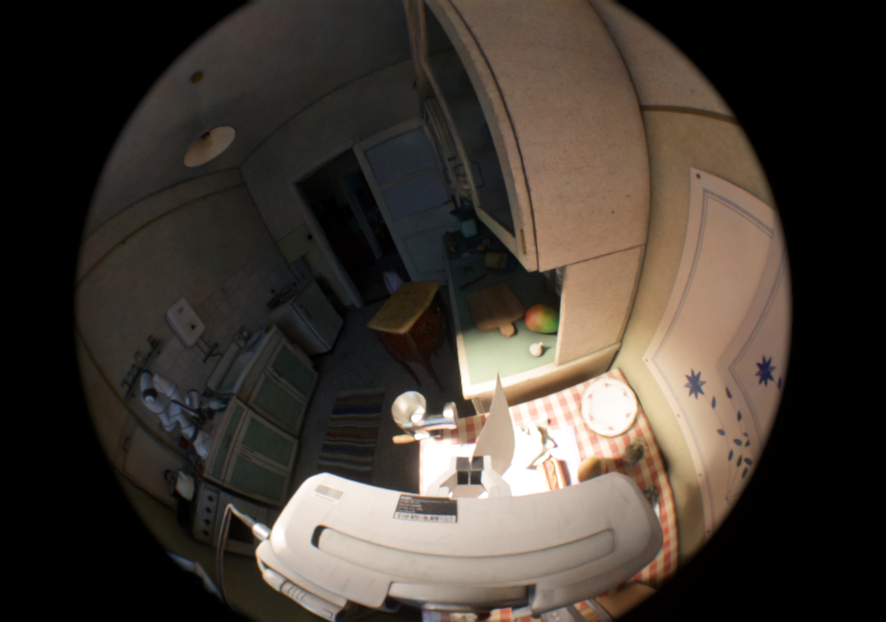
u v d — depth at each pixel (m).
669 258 0.232
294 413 1.562
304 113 1.379
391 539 0.055
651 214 0.245
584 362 0.507
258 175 1.744
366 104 1.448
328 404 1.800
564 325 0.427
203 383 1.022
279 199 2.015
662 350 0.290
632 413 0.353
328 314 2.501
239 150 1.246
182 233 0.923
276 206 2.065
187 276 1.024
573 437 0.416
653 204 0.227
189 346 0.925
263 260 2.127
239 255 1.739
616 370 0.493
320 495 0.076
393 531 0.060
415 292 1.308
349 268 4.420
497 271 1.008
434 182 1.936
